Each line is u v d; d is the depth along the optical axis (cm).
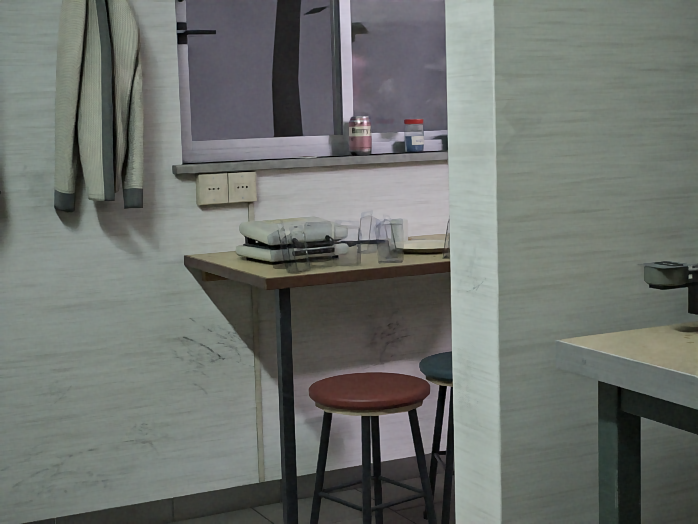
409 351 382.3
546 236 169.6
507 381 169.0
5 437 329.8
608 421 160.5
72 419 337.4
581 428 175.4
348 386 305.8
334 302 369.2
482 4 164.2
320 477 311.8
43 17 323.6
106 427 341.8
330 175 364.6
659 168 177.1
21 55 322.1
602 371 153.7
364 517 297.4
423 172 378.4
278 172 357.2
